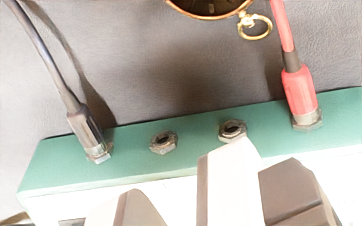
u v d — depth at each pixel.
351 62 0.233
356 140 0.214
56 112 0.273
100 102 0.265
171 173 0.235
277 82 0.244
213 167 0.076
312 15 0.222
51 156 0.267
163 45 0.240
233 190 0.070
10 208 0.325
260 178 0.076
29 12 0.239
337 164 0.219
